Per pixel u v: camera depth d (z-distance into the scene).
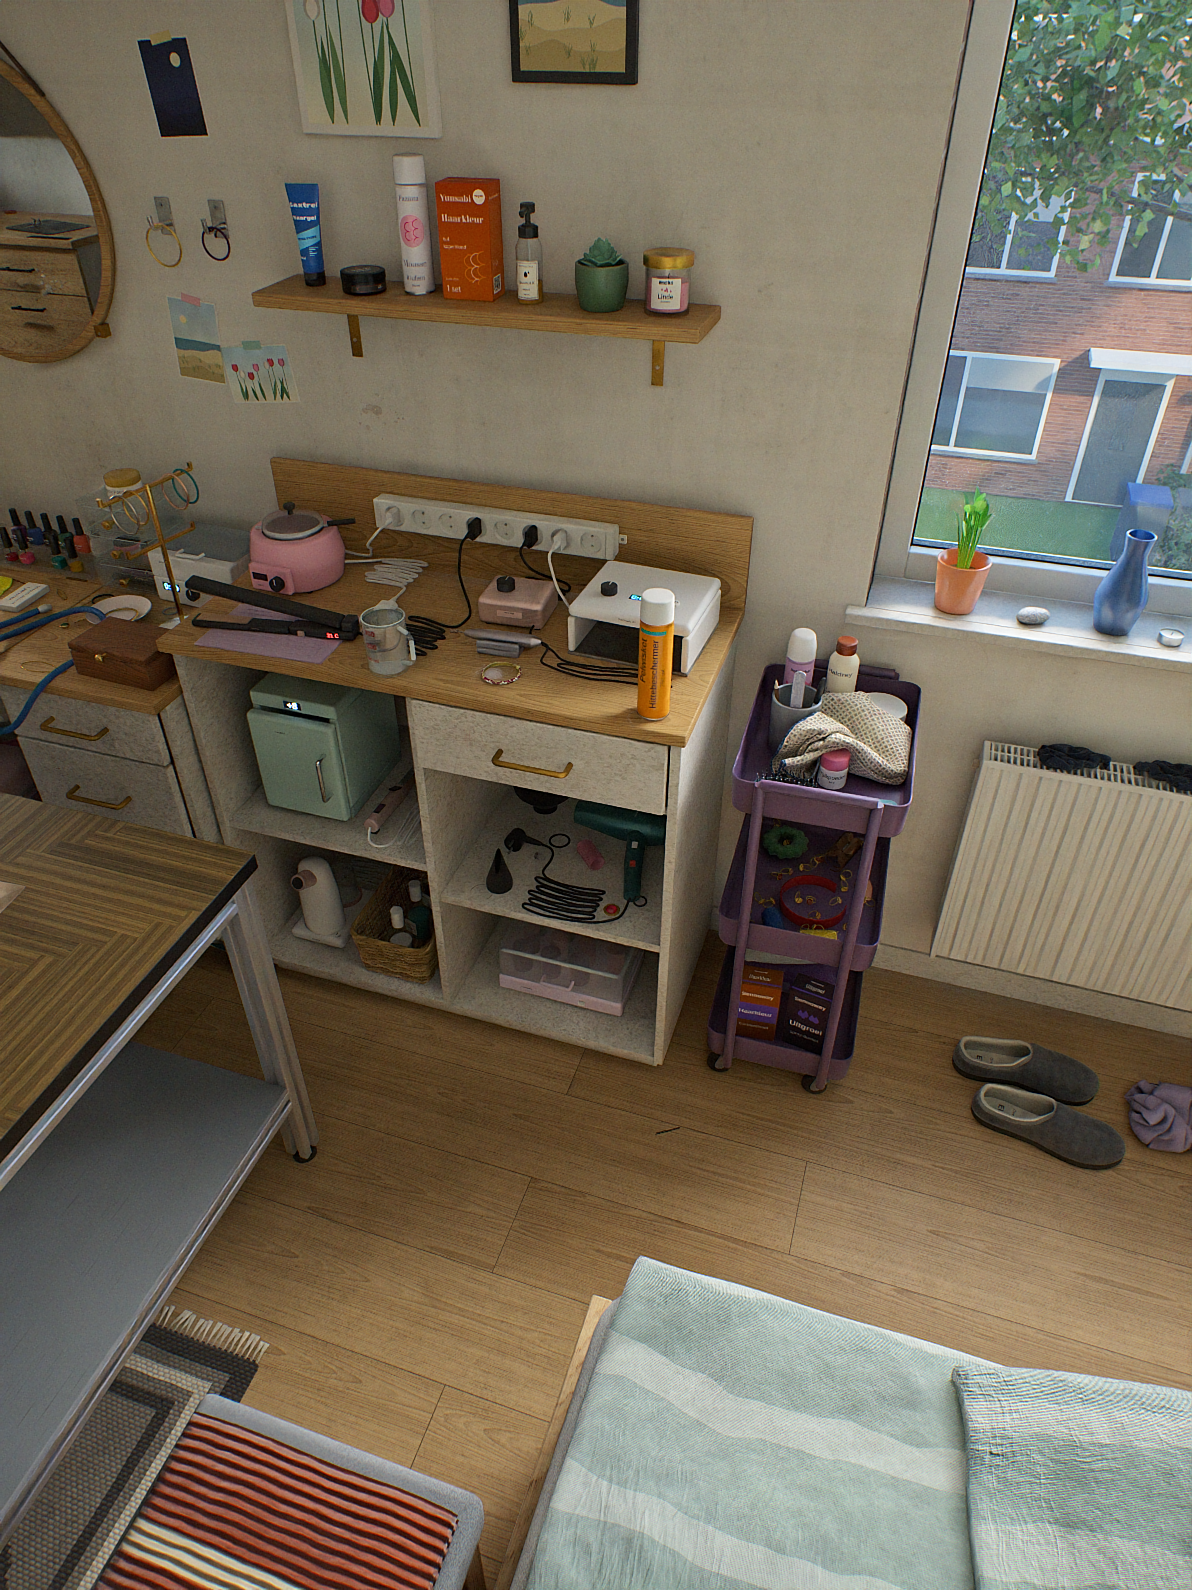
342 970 2.285
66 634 2.062
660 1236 1.885
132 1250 1.621
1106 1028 2.250
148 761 1.970
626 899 2.010
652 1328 1.201
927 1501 1.064
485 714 1.700
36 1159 1.746
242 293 1.933
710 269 1.659
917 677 1.949
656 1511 1.062
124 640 1.911
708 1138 2.042
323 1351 1.730
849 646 1.830
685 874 1.920
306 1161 2.004
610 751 1.662
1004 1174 1.978
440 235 1.667
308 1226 1.903
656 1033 2.053
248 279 1.914
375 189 1.751
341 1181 1.973
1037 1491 1.053
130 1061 1.903
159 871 1.561
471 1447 1.616
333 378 1.974
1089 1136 1.979
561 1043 2.225
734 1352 1.178
